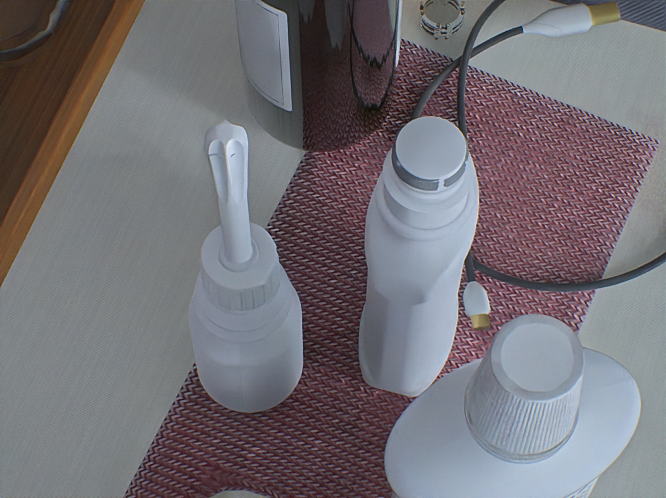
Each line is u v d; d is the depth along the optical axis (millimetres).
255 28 704
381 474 725
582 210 779
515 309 758
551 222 777
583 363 515
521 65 813
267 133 796
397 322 660
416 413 572
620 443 572
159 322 755
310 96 734
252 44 720
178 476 724
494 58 814
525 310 758
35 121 1082
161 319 755
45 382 742
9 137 1077
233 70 810
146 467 726
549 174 787
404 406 738
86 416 736
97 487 722
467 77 809
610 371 579
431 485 562
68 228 774
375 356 703
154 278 764
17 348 749
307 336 752
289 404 738
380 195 625
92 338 751
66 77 1096
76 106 1056
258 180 785
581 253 770
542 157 791
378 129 796
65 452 729
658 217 779
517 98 804
